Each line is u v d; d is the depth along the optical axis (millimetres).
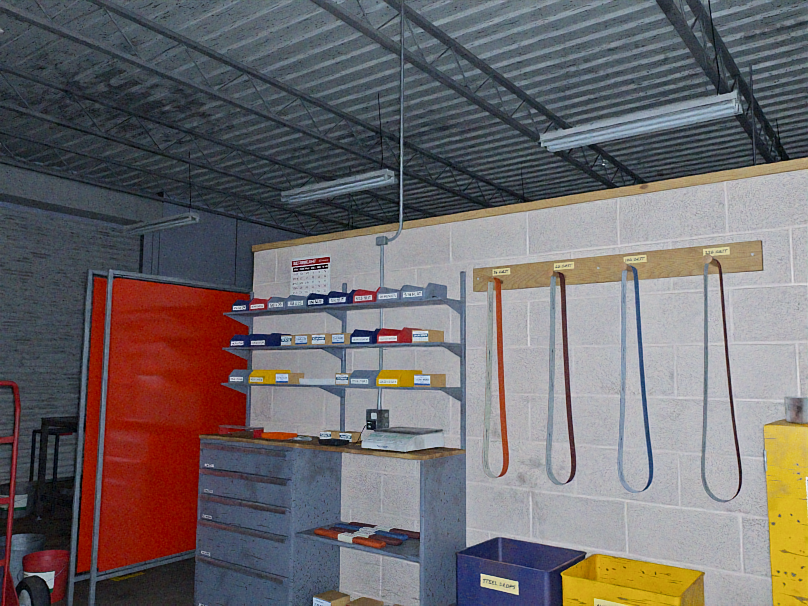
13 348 7508
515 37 4795
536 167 7878
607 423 2746
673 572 2514
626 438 2696
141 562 3753
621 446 2627
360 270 3609
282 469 3334
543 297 2963
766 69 5277
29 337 7642
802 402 2045
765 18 4531
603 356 2781
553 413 2888
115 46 5065
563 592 2400
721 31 4701
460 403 3127
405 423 3345
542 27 4656
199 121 6509
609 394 2753
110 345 3688
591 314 2827
